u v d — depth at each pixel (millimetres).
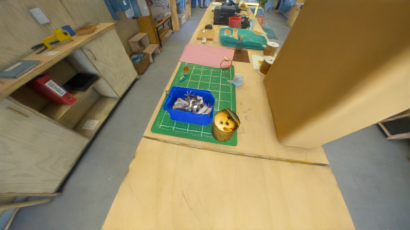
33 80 763
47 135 832
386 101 156
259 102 459
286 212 247
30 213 850
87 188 998
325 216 238
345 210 241
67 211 881
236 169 310
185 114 359
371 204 881
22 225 796
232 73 570
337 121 213
